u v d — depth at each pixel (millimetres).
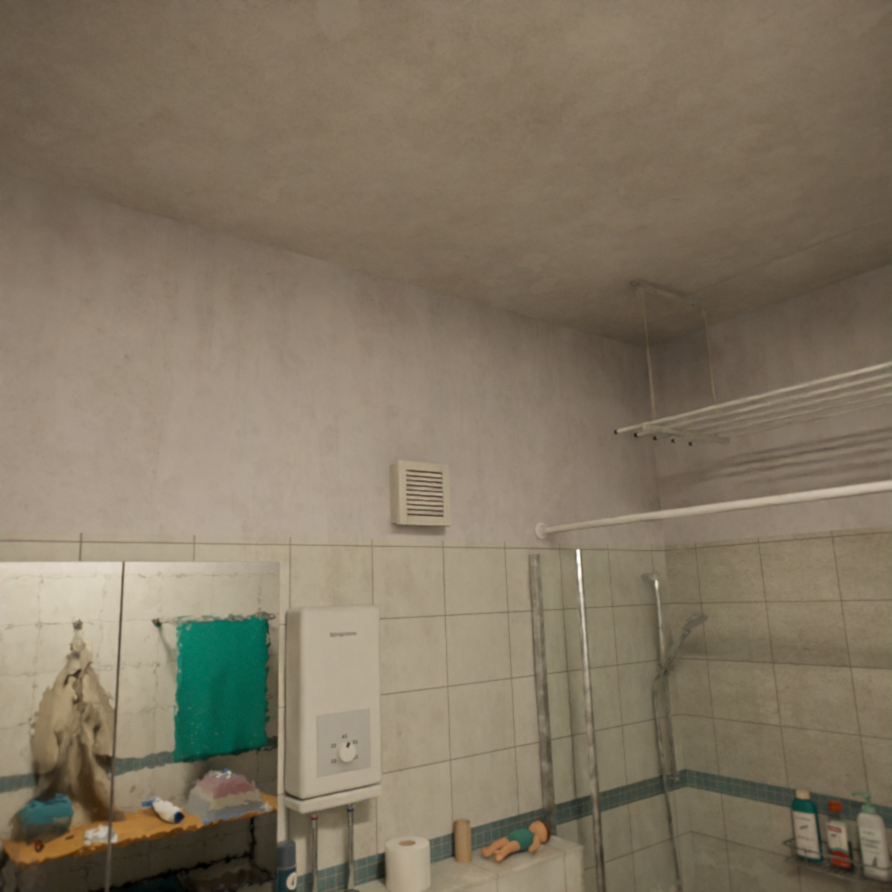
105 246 1790
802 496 1799
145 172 1698
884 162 1768
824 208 1972
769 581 2545
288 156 1656
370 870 1918
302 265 2118
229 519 1856
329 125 1553
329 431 2075
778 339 2601
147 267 1843
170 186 1758
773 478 2569
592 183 1808
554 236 2069
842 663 2336
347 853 1889
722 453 2731
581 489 2665
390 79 1423
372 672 1913
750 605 2591
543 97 1490
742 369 2699
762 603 2558
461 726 2168
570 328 2786
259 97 1461
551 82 1447
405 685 2078
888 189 1889
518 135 1610
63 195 1752
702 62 1409
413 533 2187
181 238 1911
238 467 1895
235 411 1916
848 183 1853
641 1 1258
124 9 1237
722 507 1964
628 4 1264
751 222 2032
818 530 2432
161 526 1753
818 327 2494
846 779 2297
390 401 2221
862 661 2290
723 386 2753
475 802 2151
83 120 1512
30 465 1609
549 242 2103
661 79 1451
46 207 1724
